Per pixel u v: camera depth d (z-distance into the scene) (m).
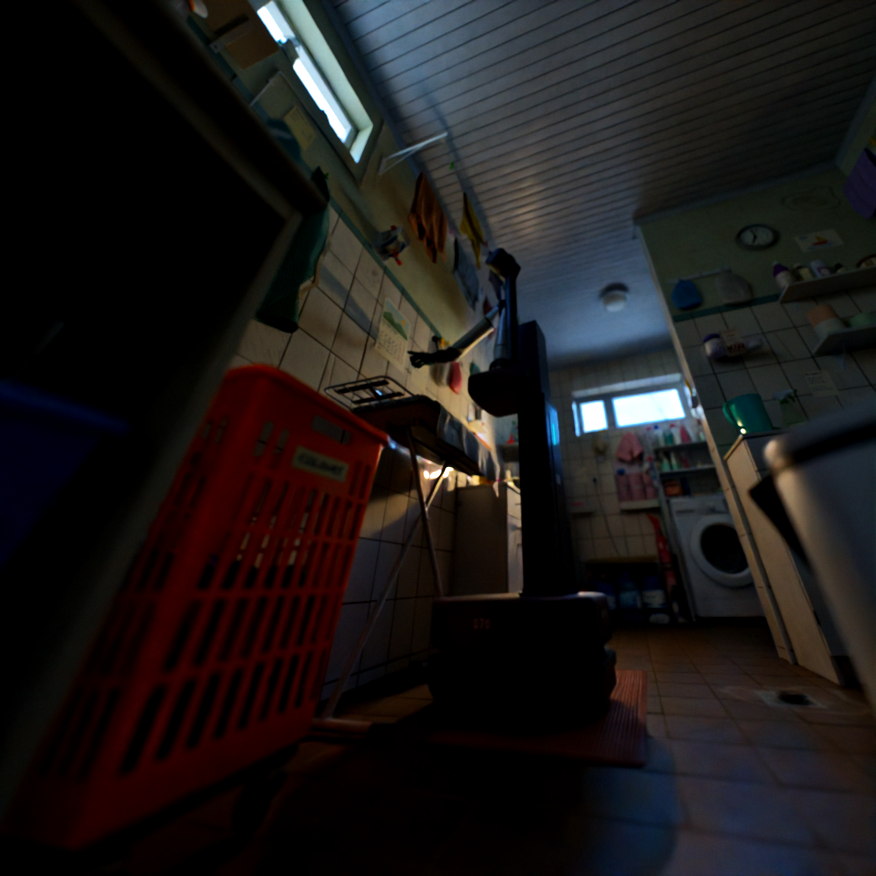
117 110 0.441
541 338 1.500
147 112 0.444
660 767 0.589
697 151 2.193
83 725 0.362
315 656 0.546
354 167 1.603
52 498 0.287
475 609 0.839
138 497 0.317
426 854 0.414
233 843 0.442
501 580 1.733
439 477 1.483
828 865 0.380
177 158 0.492
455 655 0.870
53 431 0.291
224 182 0.522
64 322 0.628
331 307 1.298
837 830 0.432
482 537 1.869
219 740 0.409
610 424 3.906
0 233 0.560
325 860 0.409
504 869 0.388
